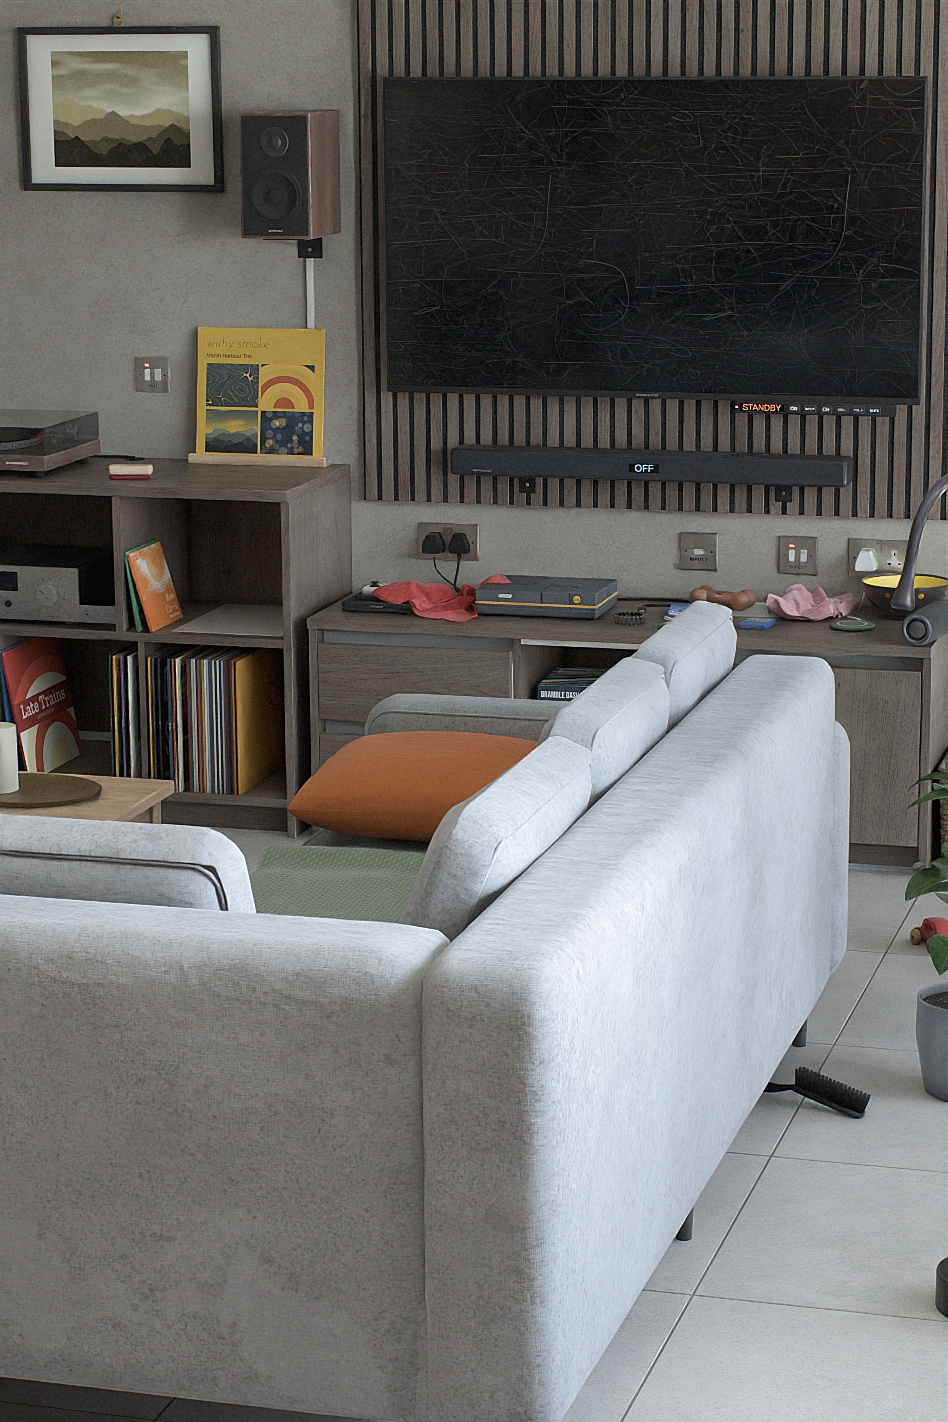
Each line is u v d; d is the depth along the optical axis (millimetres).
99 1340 3997
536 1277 3811
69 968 3902
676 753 4813
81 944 3903
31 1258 3995
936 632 6774
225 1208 3909
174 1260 3942
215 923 3929
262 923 3928
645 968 4165
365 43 7270
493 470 7291
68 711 7691
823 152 6958
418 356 7309
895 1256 4806
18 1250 3998
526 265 7194
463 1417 3875
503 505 7441
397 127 7210
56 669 7657
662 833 4357
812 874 5392
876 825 6899
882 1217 4962
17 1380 4390
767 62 7028
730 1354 4459
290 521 7133
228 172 7456
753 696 5211
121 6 7443
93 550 7600
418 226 7245
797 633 6935
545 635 7005
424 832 5375
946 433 7098
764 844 4931
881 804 6886
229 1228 3912
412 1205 3852
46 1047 3931
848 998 6068
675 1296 4662
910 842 6886
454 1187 3812
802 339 7057
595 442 7324
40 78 7523
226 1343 3949
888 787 6874
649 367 7165
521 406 7348
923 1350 4467
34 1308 4012
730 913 4699
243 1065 3859
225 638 7227
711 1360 4439
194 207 7497
